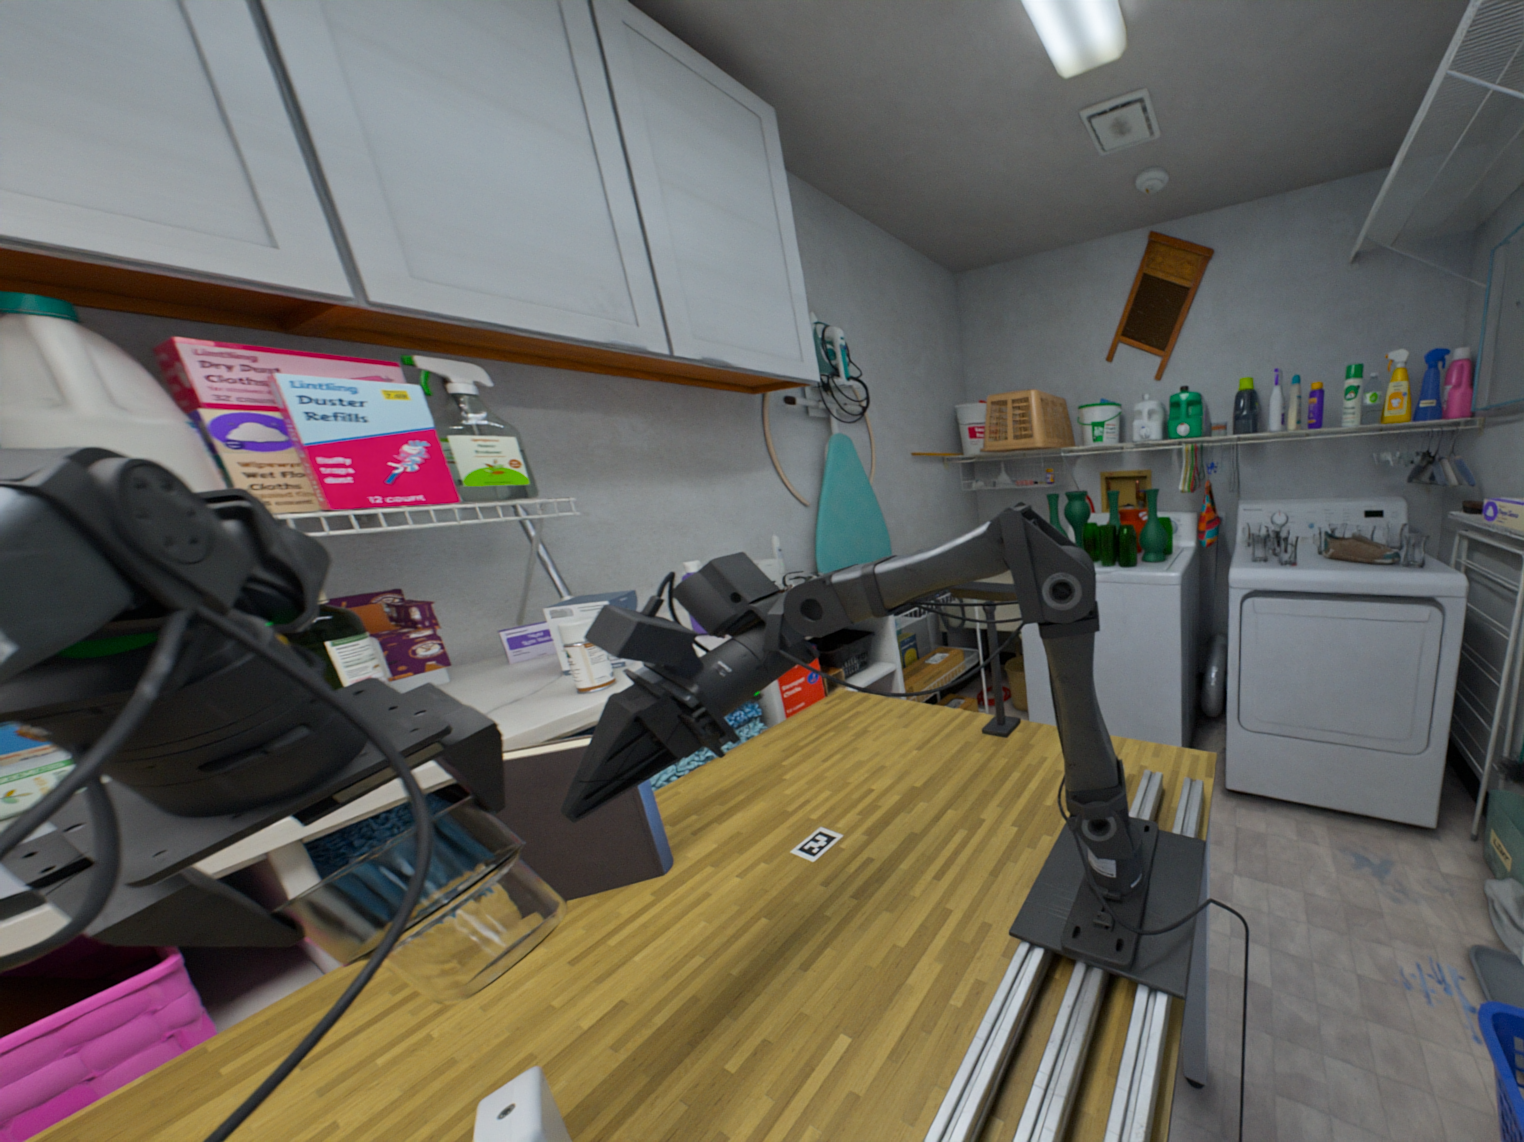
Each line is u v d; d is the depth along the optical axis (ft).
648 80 3.384
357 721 0.699
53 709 0.590
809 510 5.858
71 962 1.911
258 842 1.691
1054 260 7.820
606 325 3.186
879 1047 1.389
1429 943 3.942
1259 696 5.350
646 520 4.282
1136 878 1.678
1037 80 4.397
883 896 1.892
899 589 1.430
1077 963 1.503
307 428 2.264
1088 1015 1.358
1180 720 5.817
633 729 1.282
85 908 0.512
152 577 0.594
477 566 3.352
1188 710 6.529
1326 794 5.340
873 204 6.232
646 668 1.376
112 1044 1.535
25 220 1.679
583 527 3.879
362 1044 1.471
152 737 0.670
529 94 2.837
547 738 2.384
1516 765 4.290
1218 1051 3.299
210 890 0.771
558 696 2.683
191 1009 1.653
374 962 0.570
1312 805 5.571
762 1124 1.236
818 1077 1.327
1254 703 5.394
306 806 0.834
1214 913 4.307
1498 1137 2.815
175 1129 1.291
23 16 1.676
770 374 4.341
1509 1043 2.729
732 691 1.412
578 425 3.834
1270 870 4.724
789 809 2.428
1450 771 6.026
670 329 3.535
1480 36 4.186
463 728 1.008
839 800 2.476
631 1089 1.323
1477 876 4.533
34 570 0.492
